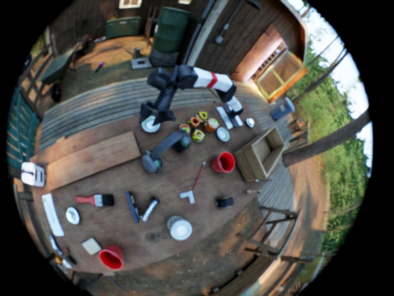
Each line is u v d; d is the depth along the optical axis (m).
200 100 1.928
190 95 1.892
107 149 0.444
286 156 2.226
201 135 0.634
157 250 0.358
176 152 0.582
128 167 0.471
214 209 0.531
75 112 1.058
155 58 1.701
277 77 2.567
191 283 0.715
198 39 1.354
